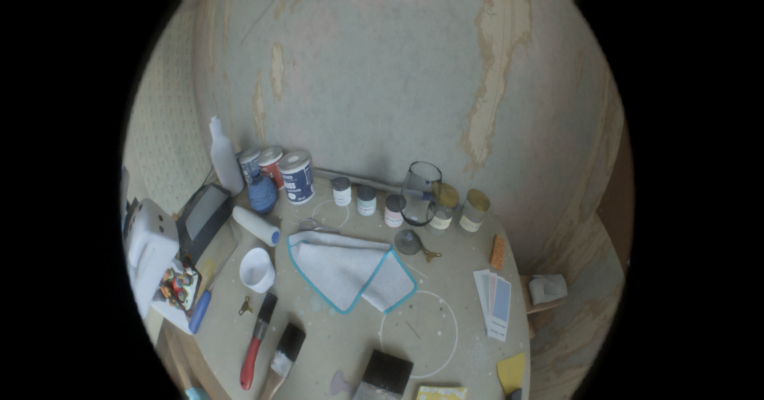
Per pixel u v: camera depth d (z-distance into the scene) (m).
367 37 0.315
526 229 0.480
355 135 0.502
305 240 0.337
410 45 0.305
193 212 0.292
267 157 0.423
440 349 0.195
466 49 0.262
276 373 0.123
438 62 0.311
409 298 0.275
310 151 0.586
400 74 0.360
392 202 0.390
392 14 0.261
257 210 0.365
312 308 0.242
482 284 0.282
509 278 0.282
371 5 0.252
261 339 0.161
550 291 0.240
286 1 0.233
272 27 0.297
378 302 0.260
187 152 0.631
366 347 0.203
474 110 0.349
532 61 0.177
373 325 0.234
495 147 0.379
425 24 0.258
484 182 0.454
